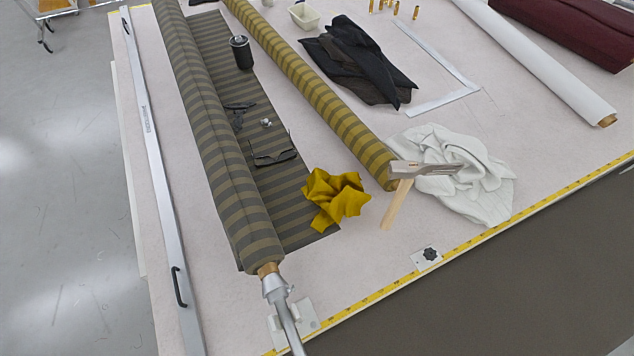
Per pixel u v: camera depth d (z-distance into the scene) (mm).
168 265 777
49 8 3048
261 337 681
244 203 661
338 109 944
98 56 2758
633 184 1895
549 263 1630
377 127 1029
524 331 1451
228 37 1345
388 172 570
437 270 1620
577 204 1824
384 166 824
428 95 1113
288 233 818
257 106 1096
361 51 1106
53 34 2975
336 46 1160
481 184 842
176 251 776
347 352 1416
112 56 2754
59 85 2540
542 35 1311
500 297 1538
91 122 2292
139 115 1083
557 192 875
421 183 861
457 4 1424
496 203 829
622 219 1765
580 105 1007
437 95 1112
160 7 1141
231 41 1124
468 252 1672
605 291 1545
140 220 850
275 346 664
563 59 1216
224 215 664
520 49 1169
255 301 724
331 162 950
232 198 667
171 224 818
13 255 1716
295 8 1385
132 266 1668
